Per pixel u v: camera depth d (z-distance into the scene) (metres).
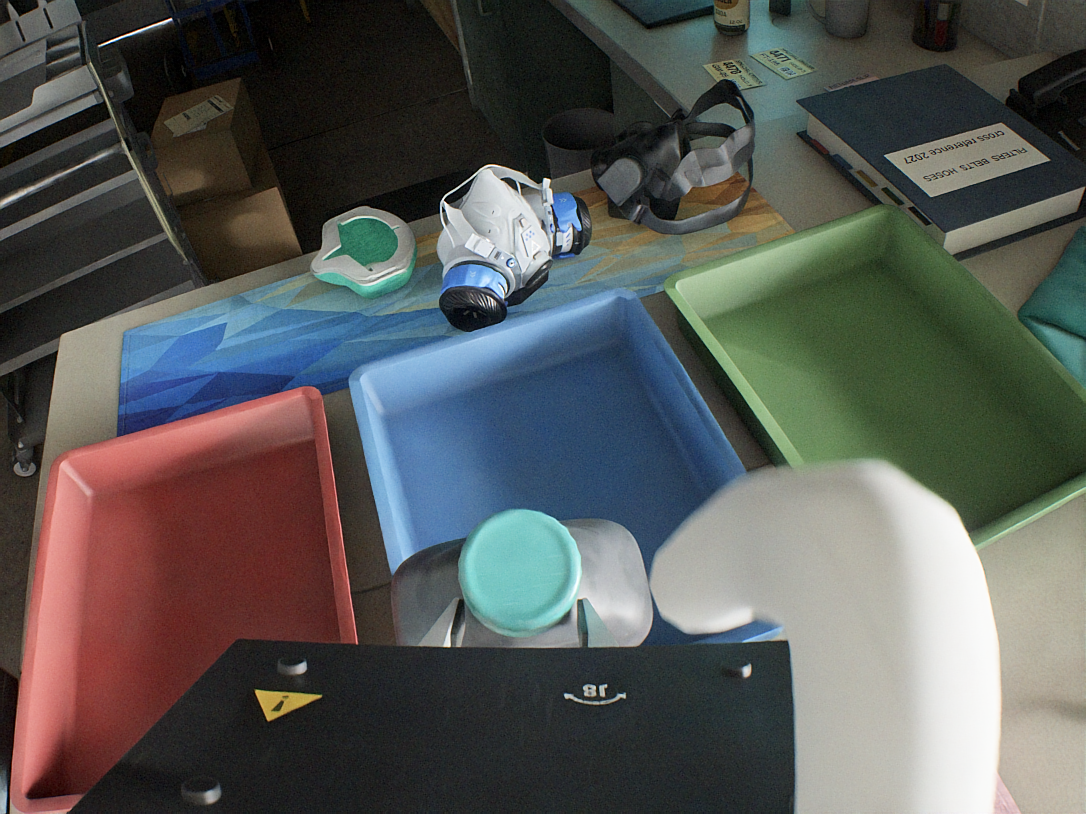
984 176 0.759
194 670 0.679
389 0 4.151
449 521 0.719
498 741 0.129
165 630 0.714
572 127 2.423
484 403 0.803
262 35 3.685
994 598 0.521
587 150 2.223
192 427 0.811
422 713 0.142
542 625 0.240
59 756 0.636
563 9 1.572
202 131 2.424
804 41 1.235
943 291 0.703
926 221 0.765
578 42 2.325
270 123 3.470
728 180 0.945
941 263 0.697
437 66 3.454
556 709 0.139
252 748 0.131
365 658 0.170
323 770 0.123
